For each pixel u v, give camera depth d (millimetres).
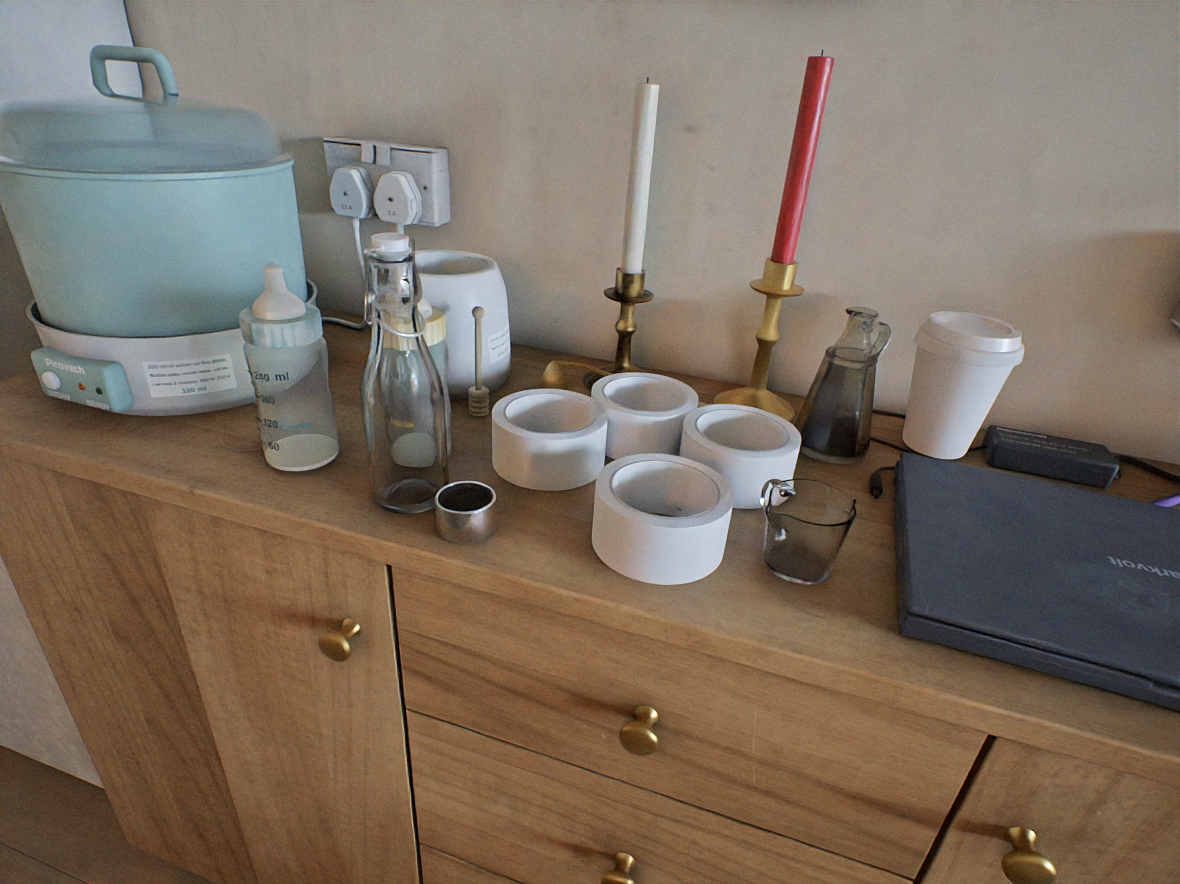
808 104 591
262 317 514
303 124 836
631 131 721
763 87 666
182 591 630
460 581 492
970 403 620
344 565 542
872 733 450
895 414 747
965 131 631
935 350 611
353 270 906
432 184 780
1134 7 558
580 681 516
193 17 819
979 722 406
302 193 879
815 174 685
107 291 578
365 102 799
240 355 642
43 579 700
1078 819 429
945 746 436
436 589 521
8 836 1074
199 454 588
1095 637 418
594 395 629
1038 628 422
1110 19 566
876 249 698
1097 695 413
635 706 509
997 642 422
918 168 655
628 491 534
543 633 506
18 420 619
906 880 502
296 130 842
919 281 698
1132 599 453
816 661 424
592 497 568
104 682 758
